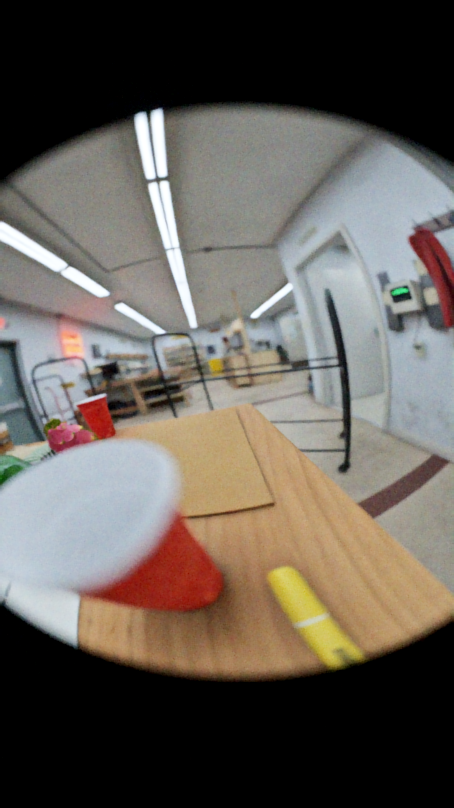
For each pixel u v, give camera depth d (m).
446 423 0.751
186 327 7.732
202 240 1.698
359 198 0.526
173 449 0.265
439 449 0.791
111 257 1.495
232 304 5.363
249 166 0.479
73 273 1.416
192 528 0.116
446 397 0.739
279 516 0.119
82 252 1.142
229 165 0.459
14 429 1.416
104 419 0.358
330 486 0.140
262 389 3.995
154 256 1.821
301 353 6.380
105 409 0.365
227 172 0.549
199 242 1.734
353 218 0.732
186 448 0.263
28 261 0.703
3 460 0.118
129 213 0.843
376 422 1.545
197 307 4.981
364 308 2.007
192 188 0.714
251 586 0.058
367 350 2.149
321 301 1.942
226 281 3.367
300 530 0.100
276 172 0.551
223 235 1.653
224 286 3.654
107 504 0.069
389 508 0.613
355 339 2.097
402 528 0.458
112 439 0.354
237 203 1.029
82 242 0.977
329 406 2.259
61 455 0.062
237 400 3.443
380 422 1.522
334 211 0.816
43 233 0.533
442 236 0.297
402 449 1.033
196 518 0.128
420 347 0.843
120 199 0.606
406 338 0.944
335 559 0.066
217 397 3.999
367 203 0.519
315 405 2.407
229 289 3.913
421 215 0.294
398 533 0.442
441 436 0.790
